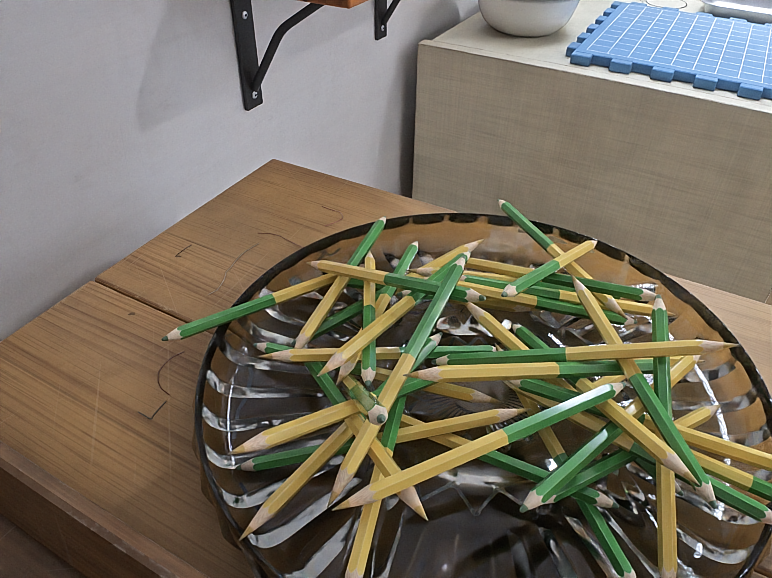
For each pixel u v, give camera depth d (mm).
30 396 300
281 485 229
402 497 204
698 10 945
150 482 264
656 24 837
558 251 344
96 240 472
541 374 246
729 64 716
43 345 328
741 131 660
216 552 240
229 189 457
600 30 808
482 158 839
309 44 631
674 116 686
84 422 289
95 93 430
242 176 605
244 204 441
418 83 822
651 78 703
